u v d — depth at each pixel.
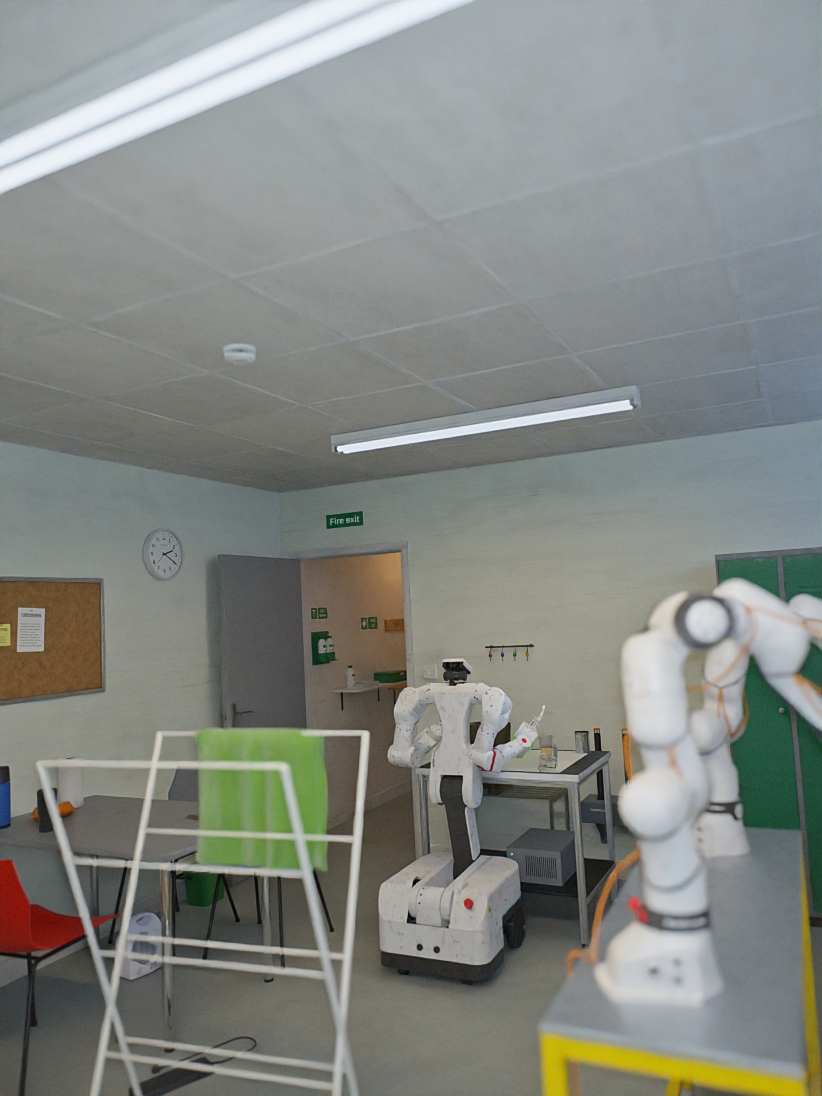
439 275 2.241
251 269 2.143
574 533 4.902
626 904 1.885
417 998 3.337
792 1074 1.200
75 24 1.246
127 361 2.830
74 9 1.210
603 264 2.223
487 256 2.136
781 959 1.559
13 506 3.920
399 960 3.524
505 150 1.647
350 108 1.486
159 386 3.143
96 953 1.899
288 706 5.504
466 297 2.408
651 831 1.420
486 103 1.491
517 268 2.221
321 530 5.712
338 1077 1.714
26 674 3.890
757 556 4.021
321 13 1.137
